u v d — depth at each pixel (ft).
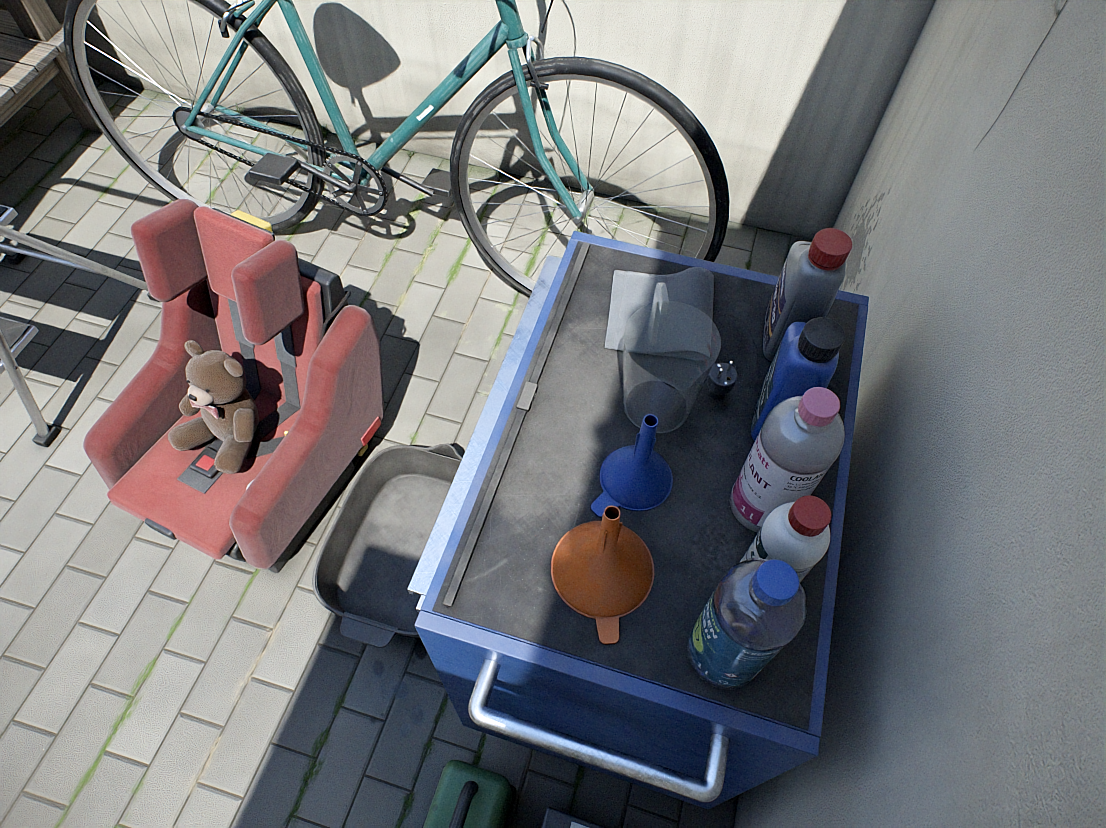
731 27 5.962
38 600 5.473
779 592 2.144
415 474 5.990
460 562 2.973
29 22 7.094
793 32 5.858
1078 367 2.102
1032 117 2.950
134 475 5.309
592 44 6.415
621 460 3.128
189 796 4.831
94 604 5.459
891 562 3.141
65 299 6.904
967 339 2.966
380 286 7.035
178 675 5.208
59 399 6.351
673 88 6.523
